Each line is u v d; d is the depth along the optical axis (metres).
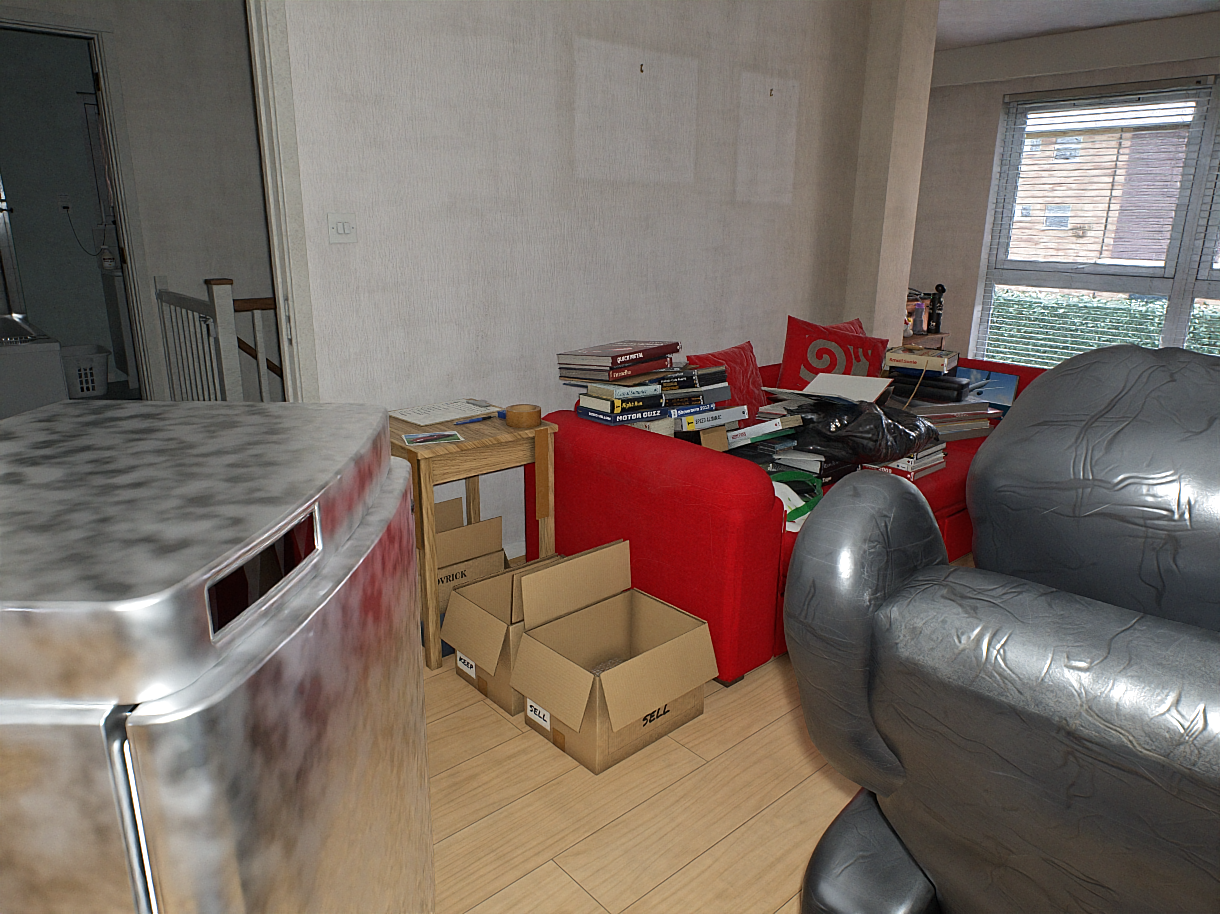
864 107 3.974
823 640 0.824
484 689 2.247
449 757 1.998
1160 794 0.650
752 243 3.661
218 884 0.717
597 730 1.904
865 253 4.106
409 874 1.218
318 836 0.869
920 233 6.375
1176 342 5.347
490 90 2.650
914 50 3.865
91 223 5.987
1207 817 0.633
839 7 3.709
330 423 1.197
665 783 1.915
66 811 0.676
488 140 2.684
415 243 2.592
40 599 0.649
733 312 3.677
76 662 0.654
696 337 3.550
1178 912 0.713
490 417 2.519
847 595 0.794
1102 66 5.084
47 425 1.167
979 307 6.219
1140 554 0.700
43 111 5.665
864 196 4.056
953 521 2.942
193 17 3.832
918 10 3.817
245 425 1.180
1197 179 5.112
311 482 0.936
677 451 2.278
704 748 2.043
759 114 3.511
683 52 3.155
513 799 1.857
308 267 2.386
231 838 0.719
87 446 1.067
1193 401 0.719
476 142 2.657
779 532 2.209
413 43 2.449
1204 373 0.741
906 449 2.615
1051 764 0.713
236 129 4.054
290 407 1.291
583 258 3.048
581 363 2.696
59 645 0.650
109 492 0.895
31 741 0.658
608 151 3.018
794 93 3.632
